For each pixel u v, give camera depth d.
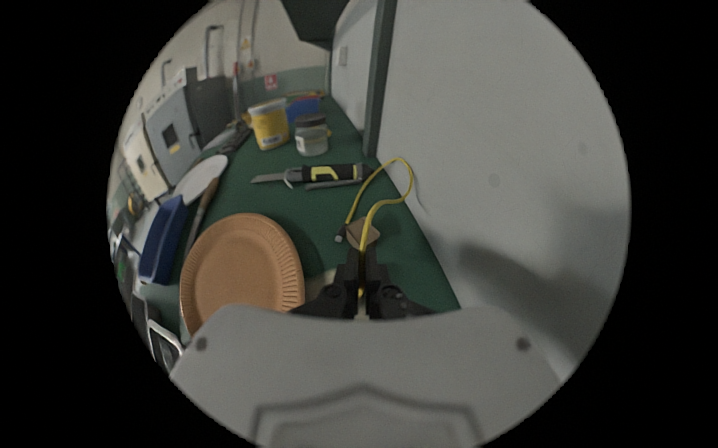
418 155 0.187
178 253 0.118
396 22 0.113
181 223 0.146
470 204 0.123
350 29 0.290
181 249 0.125
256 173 0.272
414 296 0.152
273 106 0.265
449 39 0.070
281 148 0.347
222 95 0.984
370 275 0.073
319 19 0.283
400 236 0.206
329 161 0.312
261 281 0.140
